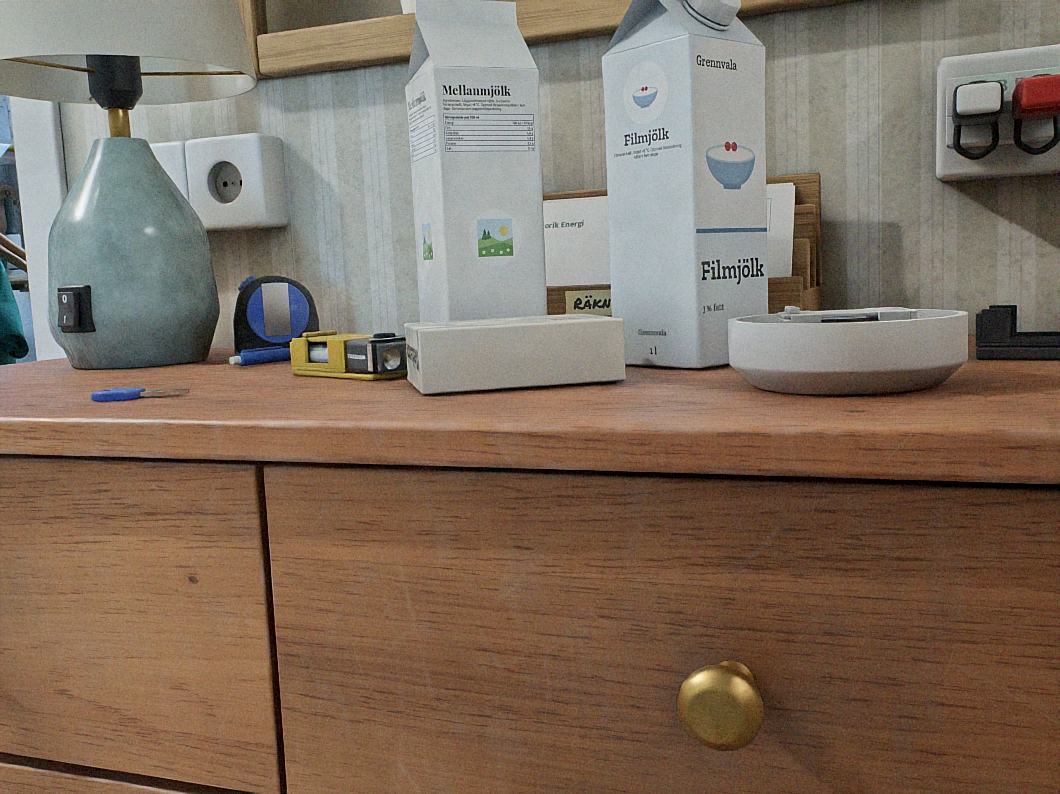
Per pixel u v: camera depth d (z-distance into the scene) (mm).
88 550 545
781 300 693
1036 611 383
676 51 587
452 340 537
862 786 414
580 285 744
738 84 610
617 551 439
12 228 3147
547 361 549
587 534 443
